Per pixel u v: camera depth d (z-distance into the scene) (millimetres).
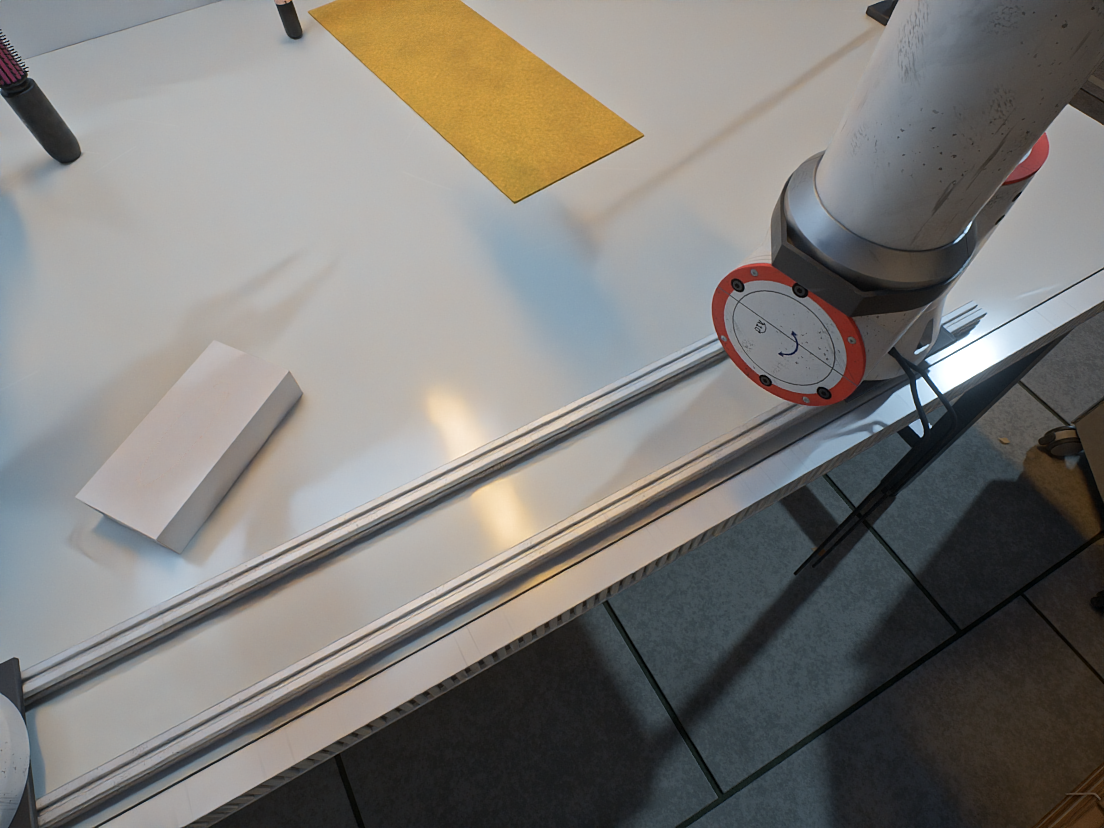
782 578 1375
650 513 568
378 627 504
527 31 982
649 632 1326
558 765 1207
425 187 802
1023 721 1215
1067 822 1070
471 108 879
